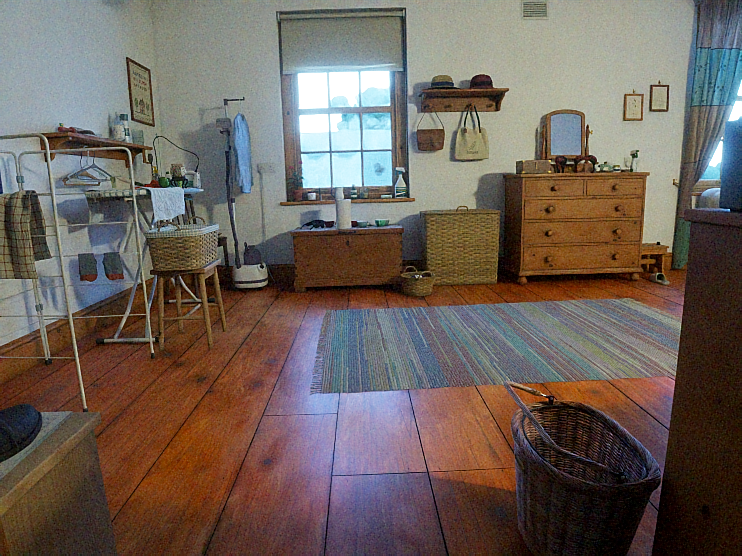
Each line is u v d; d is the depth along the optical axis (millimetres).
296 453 1540
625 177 3807
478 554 1083
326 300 3643
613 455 1121
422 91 3898
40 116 2499
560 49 4078
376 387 2030
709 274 783
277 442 1611
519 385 1229
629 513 922
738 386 721
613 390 1922
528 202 3831
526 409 1053
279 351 2527
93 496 806
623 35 4064
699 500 812
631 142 4242
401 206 4309
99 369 2318
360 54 4116
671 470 894
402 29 4086
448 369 2200
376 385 2048
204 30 3987
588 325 2791
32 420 733
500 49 4070
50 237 2579
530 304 3321
